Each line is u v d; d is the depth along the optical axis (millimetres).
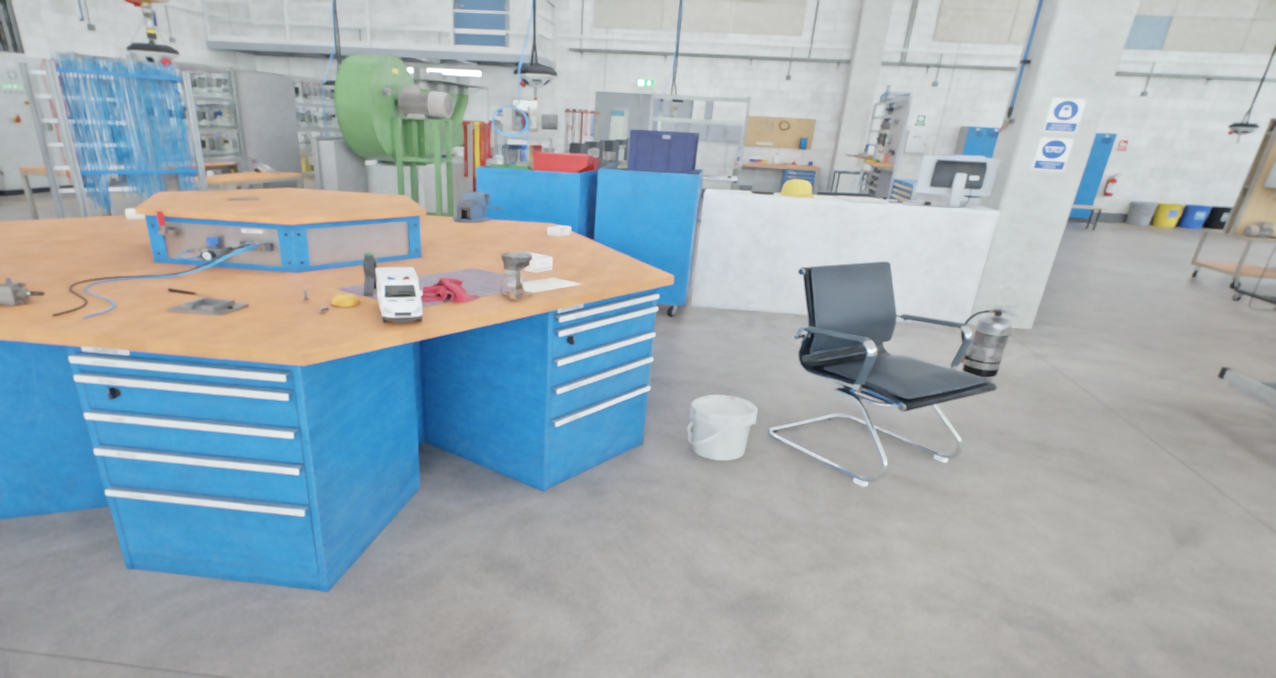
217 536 1996
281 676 1726
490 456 2768
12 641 1792
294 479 1884
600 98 13920
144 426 1870
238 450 1867
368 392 2119
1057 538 2515
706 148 14061
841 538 2444
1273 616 2148
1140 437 3443
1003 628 2032
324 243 2539
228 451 1872
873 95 12908
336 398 1938
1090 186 13092
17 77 9358
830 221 5147
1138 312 6120
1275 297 6466
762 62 13338
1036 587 2229
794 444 3099
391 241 2745
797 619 2025
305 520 1936
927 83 13161
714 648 1895
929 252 5154
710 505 2614
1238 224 7382
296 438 1830
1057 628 2044
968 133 12971
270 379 1739
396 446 2369
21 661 1730
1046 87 4724
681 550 2326
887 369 2821
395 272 2055
